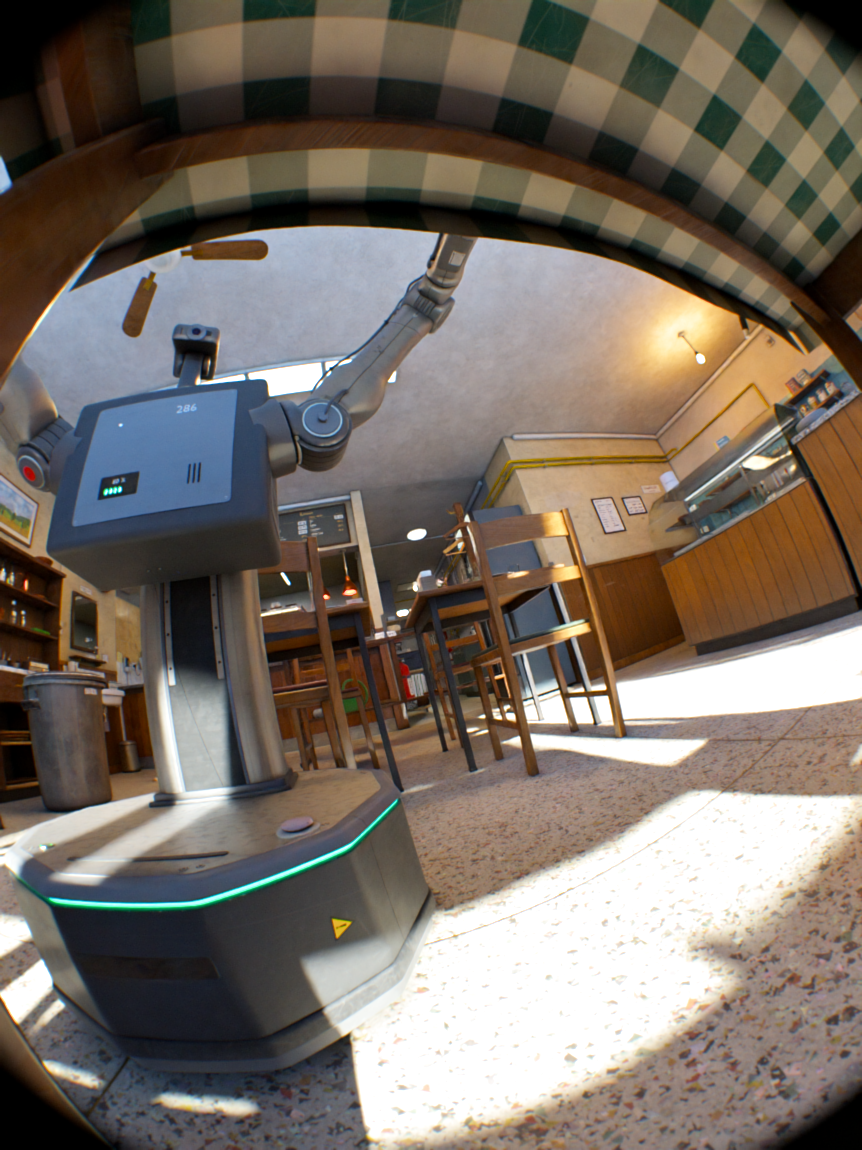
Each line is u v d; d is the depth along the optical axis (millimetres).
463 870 561
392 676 3694
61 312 1149
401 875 341
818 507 1250
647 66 83
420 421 3458
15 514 1759
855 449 1000
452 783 1206
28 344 1158
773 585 1582
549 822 680
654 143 152
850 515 1095
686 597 2256
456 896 472
